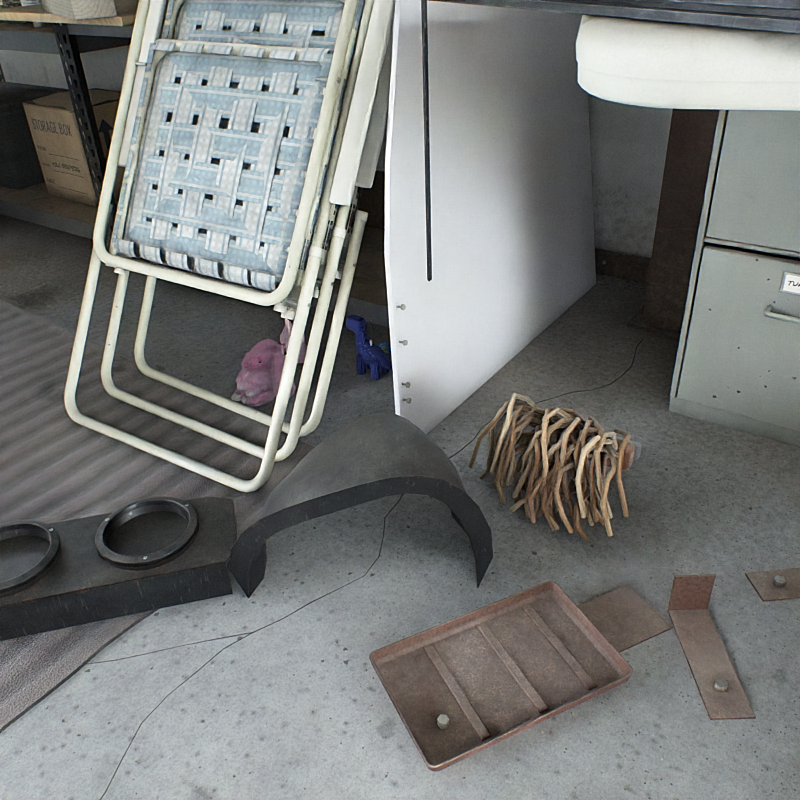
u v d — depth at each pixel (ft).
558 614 3.838
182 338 6.618
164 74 5.140
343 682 3.558
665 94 2.420
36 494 4.816
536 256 6.160
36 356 6.369
